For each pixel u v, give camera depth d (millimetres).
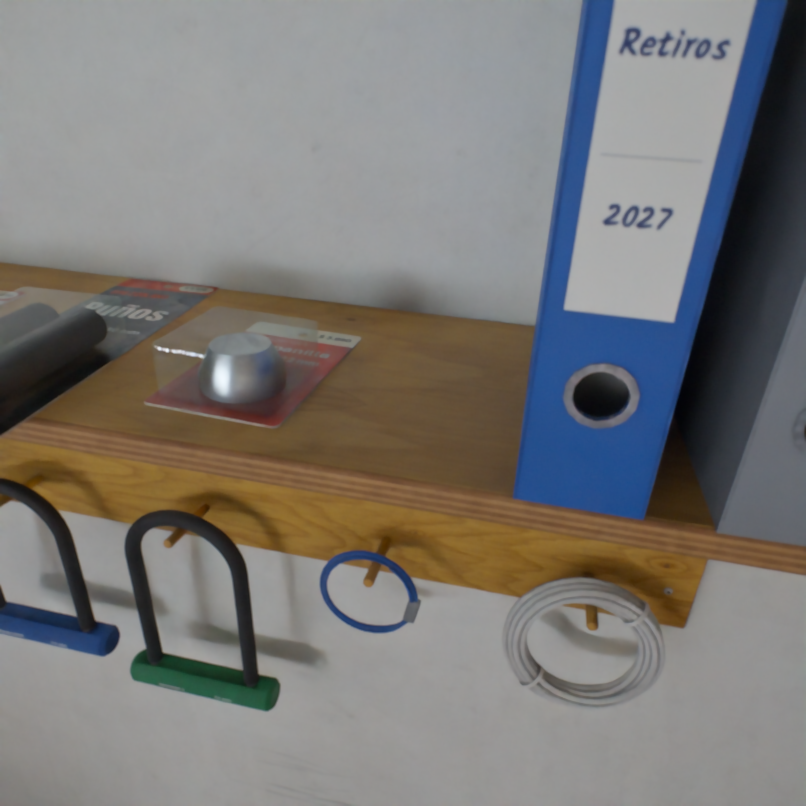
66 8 468
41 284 530
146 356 413
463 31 421
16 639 859
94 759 964
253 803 925
